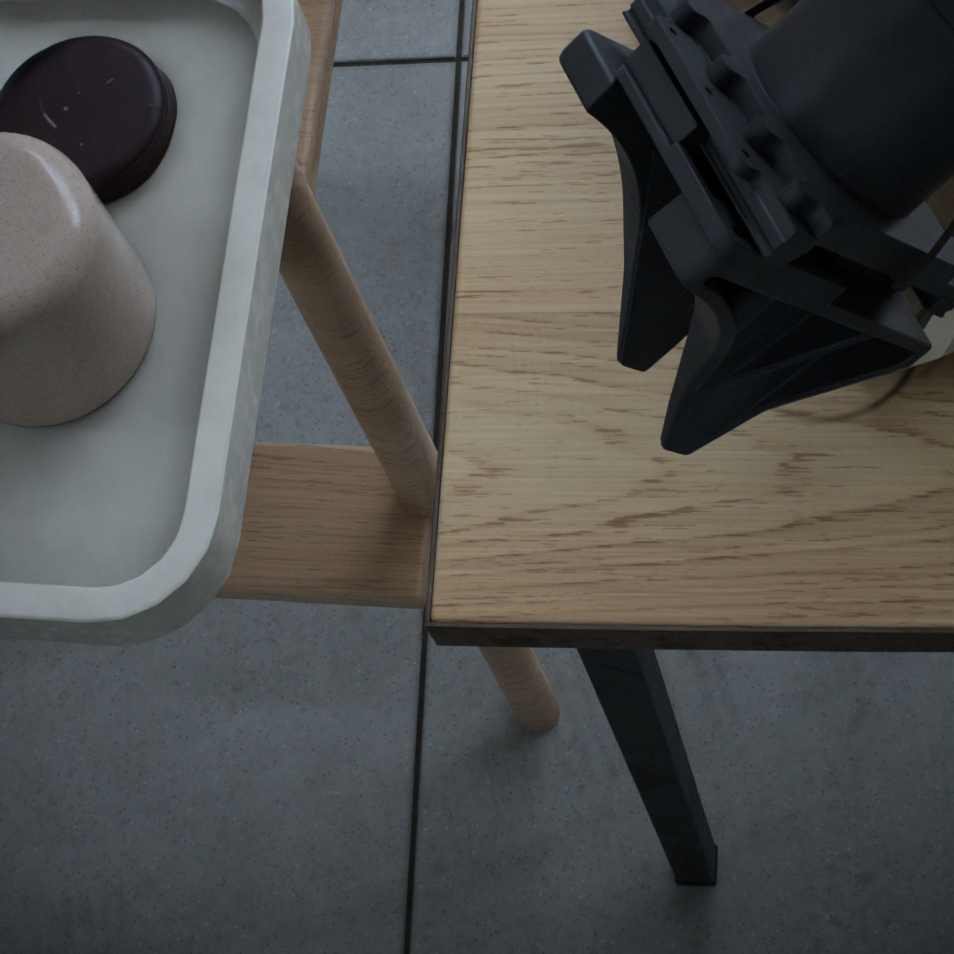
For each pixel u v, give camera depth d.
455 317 0.823
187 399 0.777
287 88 0.804
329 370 1.624
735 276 0.507
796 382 0.595
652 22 0.524
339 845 1.483
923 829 1.423
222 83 0.827
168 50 0.837
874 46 0.509
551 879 1.451
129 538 0.760
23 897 1.504
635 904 1.435
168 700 1.544
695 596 0.765
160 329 0.790
